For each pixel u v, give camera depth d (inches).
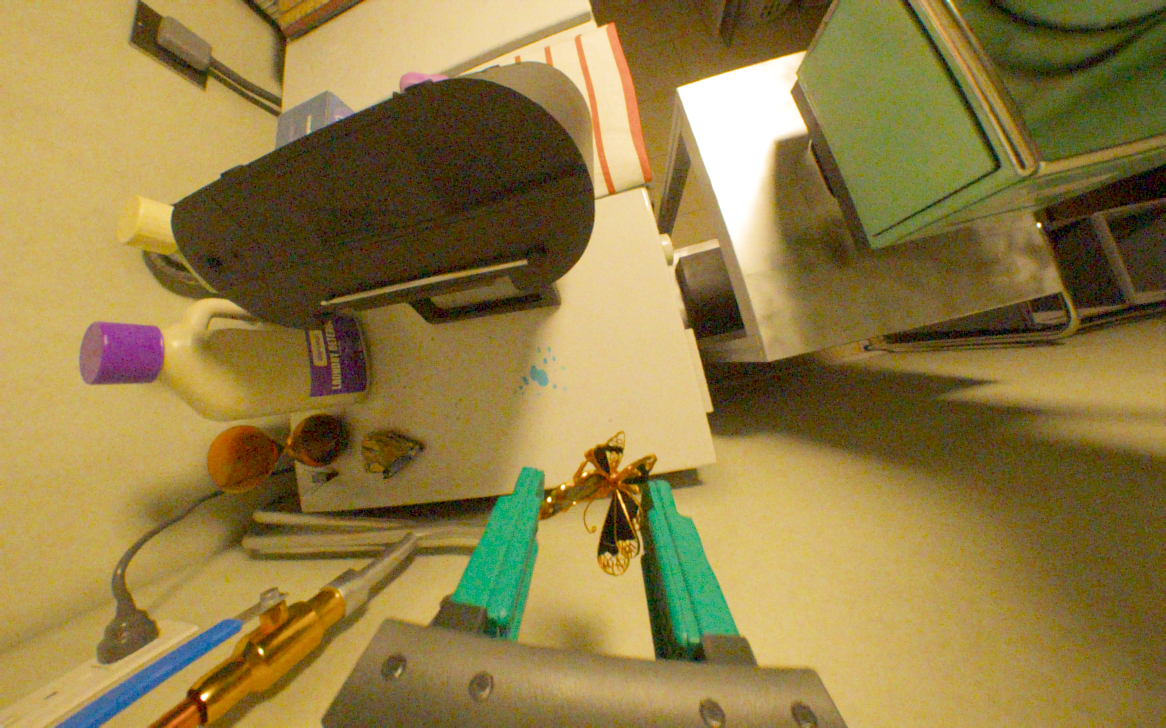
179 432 15.93
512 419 15.42
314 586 11.31
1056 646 4.04
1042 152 5.89
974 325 28.88
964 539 6.86
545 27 17.27
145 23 16.06
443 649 2.14
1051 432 10.08
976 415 13.71
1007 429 11.43
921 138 8.52
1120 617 4.14
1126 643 3.84
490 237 7.70
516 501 4.41
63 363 11.79
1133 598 4.33
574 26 17.58
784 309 15.38
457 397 16.16
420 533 11.87
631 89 15.52
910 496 9.32
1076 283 24.38
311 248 8.01
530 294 15.39
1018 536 6.32
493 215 7.25
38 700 6.48
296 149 6.05
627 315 14.66
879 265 14.56
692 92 17.30
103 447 12.60
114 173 14.49
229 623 5.73
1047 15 5.80
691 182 52.61
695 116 17.15
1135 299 21.23
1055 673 3.74
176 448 15.60
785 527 9.65
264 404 11.82
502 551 3.51
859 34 9.28
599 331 14.87
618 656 2.21
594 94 15.86
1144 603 4.24
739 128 16.57
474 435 15.79
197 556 15.17
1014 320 24.74
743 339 18.13
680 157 22.18
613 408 14.44
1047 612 4.54
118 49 14.88
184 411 16.40
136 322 14.88
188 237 7.66
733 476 14.54
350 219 7.39
